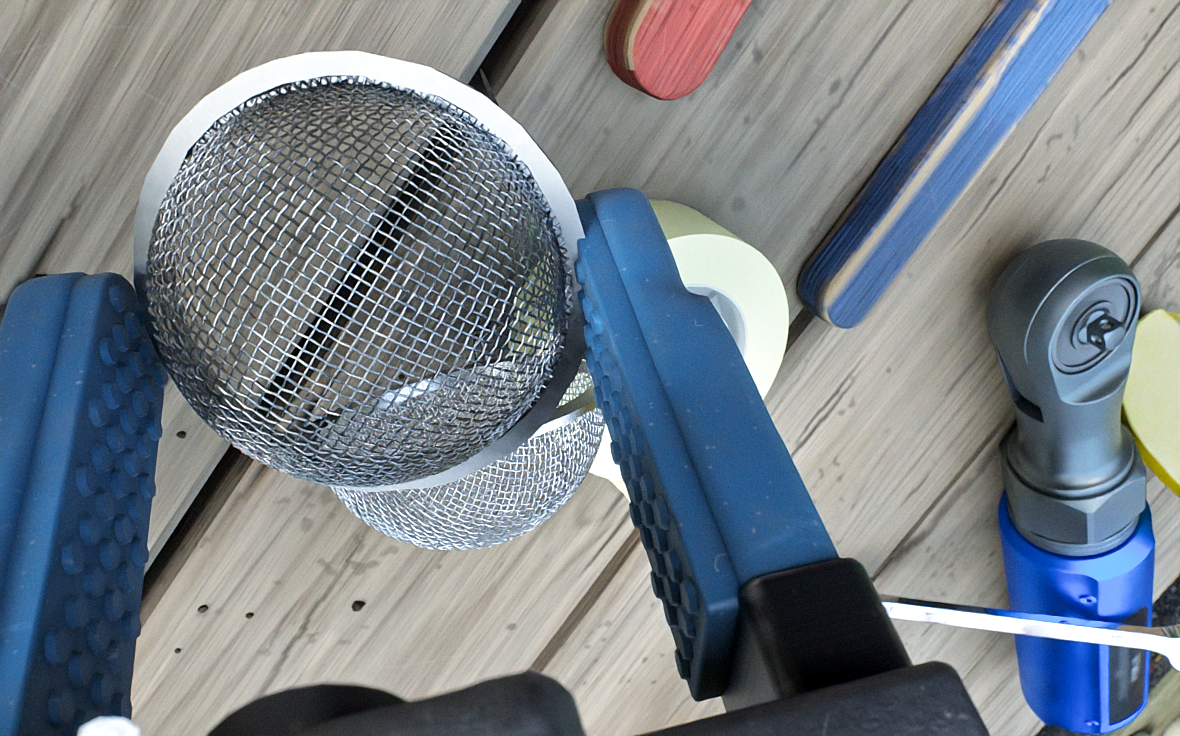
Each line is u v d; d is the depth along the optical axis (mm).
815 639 67
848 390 235
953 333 244
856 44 183
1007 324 220
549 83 157
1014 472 263
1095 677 302
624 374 88
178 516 168
